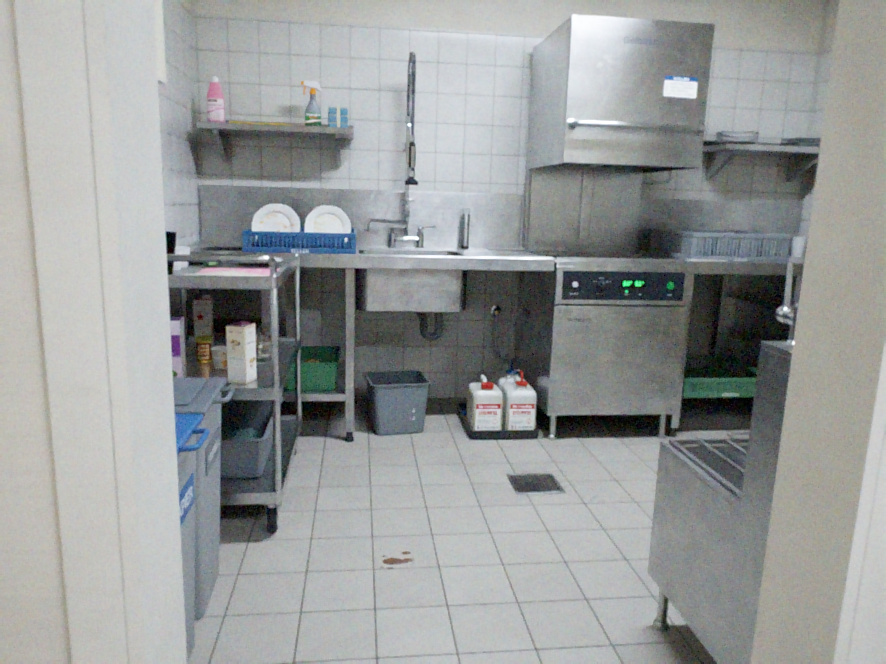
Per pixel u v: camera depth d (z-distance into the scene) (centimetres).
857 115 87.5
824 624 93.2
